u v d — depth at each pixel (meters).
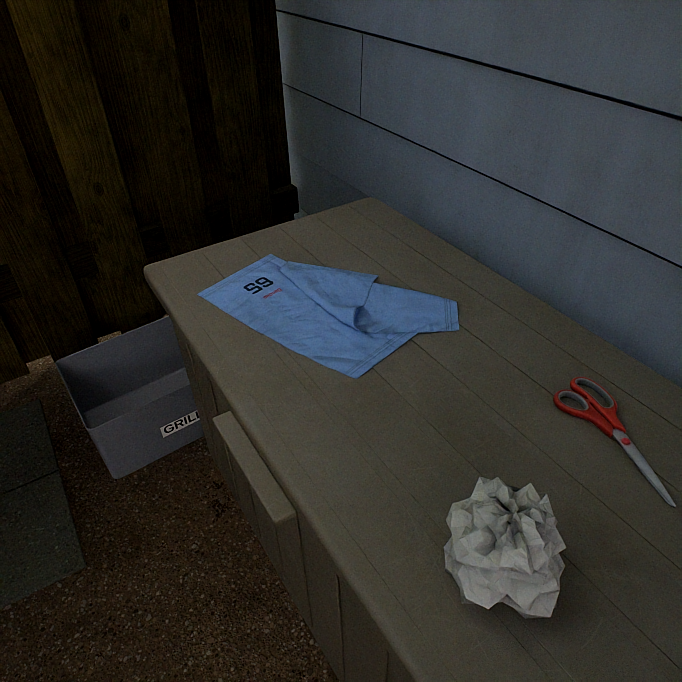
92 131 1.356
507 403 0.745
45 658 1.030
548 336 0.853
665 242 0.842
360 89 1.384
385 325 0.880
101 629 1.071
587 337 0.849
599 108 0.862
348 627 0.759
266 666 1.012
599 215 0.925
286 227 1.157
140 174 1.531
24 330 1.589
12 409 1.538
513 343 0.843
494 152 1.078
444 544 0.589
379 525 0.607
